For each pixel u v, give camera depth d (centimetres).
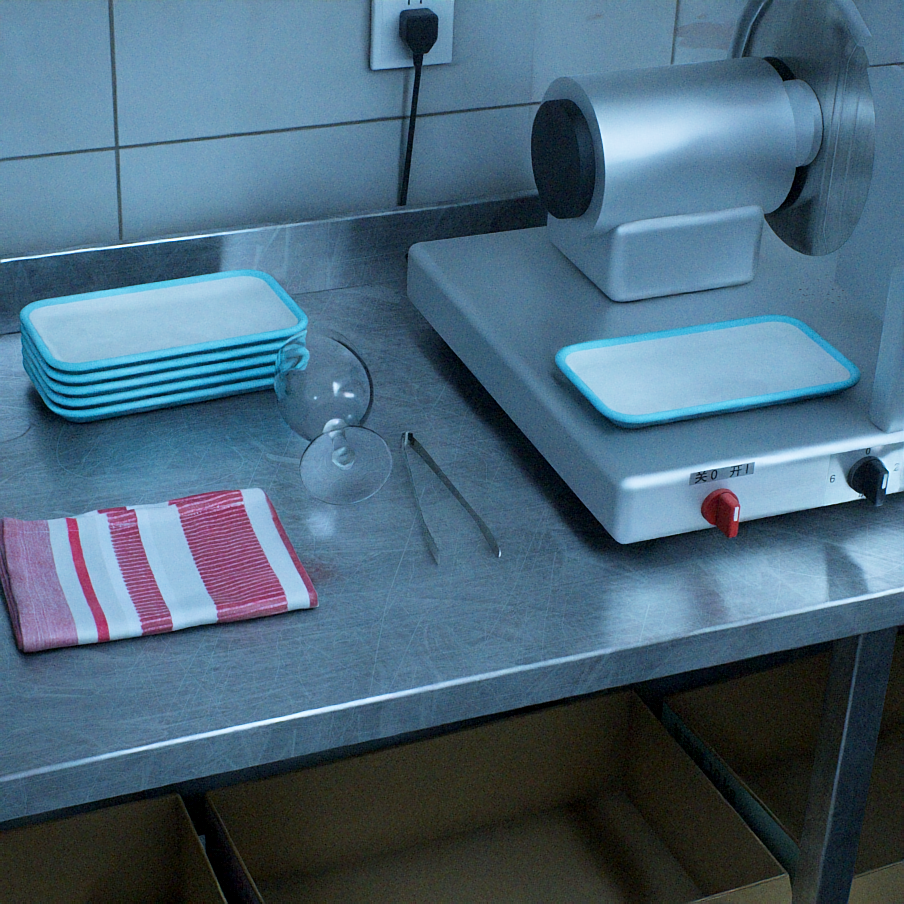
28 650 154.7
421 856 233.6
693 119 186.7
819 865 186.0
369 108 206.6
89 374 182.6
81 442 183.2
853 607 167.1
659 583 167.4
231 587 162.0
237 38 197.6
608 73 189.1
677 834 233.5
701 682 264.5
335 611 162.1
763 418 174.6
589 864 233.6
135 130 198.2
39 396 190.2
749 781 247.7
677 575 168.5
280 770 244.6
